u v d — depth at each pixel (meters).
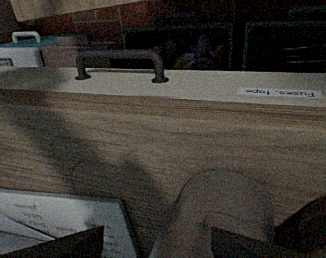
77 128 0.216
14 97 0.246
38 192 0.274
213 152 0.183
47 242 0.086
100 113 0.201
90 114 0.205
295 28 0.855
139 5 1.023
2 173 0.284
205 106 0.196
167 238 0.142
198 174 0.192
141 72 0.356
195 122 0.177
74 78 0.354
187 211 0.159
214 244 0.112
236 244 0.091
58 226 0.280
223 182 0.172
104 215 0.244
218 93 0.265
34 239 0.290
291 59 0.900
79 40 0.780
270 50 0.909
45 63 0.900
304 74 0.299
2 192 0.289
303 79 0.284
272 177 0.177
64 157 0.238
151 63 0.992
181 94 0.270
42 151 0.245
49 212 0.273
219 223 0.137
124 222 0.240
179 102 0.206
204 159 0.188
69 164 0.240
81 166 0.236
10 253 0.073
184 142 0.187
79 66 0.341
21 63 0.876
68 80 0.347
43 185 0.269
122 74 0.354
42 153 0.246
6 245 0.280
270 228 0.157
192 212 0.149
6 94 0.256
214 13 0.947
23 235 0.303
